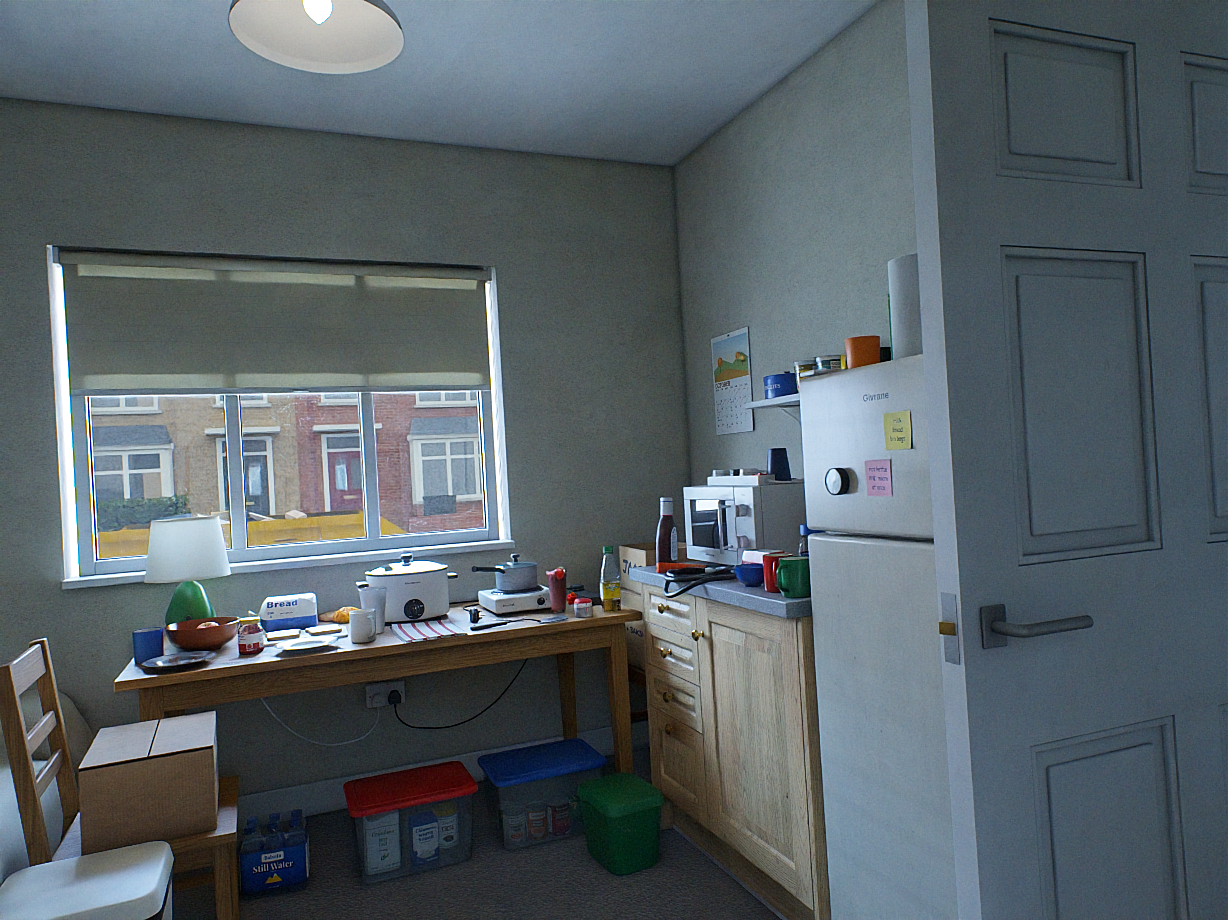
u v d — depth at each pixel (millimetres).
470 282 3568
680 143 3627
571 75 2954
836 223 2829
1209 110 1404
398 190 3411
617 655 2935
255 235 3202
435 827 2751
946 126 1193
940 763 1629
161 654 2566
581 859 2714
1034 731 1223
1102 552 1285
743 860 2478
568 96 3115
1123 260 1321
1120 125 1336
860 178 2708
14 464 2893
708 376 3688
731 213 3445
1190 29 1382
